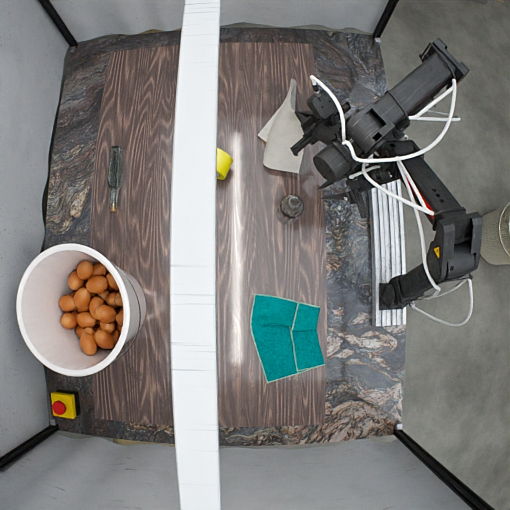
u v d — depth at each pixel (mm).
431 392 1710
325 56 1089
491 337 1733
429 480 702
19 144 887
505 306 1747
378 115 630
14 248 882
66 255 817
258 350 1005
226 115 1066
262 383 999
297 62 1083
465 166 1816
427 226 1786
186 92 322
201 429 296
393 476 743
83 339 870
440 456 1674
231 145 1058
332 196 894
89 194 1049
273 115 1065
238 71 1080
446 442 1682
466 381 1713
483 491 1643
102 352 918
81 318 914
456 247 612
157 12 997
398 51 1879
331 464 860
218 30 330
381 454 886
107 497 651
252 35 1096
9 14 712
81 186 1051
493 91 1864
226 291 1021
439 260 605
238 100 1071
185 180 315
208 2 332
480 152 1825
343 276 1027
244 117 1065
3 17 689
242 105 1069
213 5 332
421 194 656
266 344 1005
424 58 661
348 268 1029
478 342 1731
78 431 985
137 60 1086
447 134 1832
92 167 1056
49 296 882
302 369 998
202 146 317
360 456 878
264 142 1058
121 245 1033
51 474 702
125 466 820
